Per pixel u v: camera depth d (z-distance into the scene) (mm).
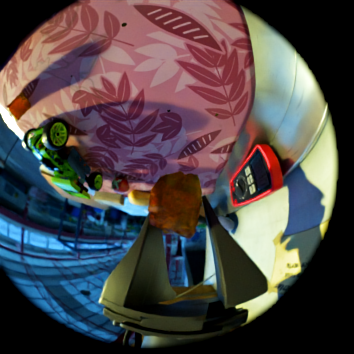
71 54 55
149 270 55
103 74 86
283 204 114
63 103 108
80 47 52
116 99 114
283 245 73
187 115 128
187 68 79
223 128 135
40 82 69
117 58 72
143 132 157
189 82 92
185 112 125
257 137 135
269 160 112
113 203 397
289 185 103
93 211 5393
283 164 104
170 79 92
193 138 159
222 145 163
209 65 71
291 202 91
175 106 119
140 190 354
